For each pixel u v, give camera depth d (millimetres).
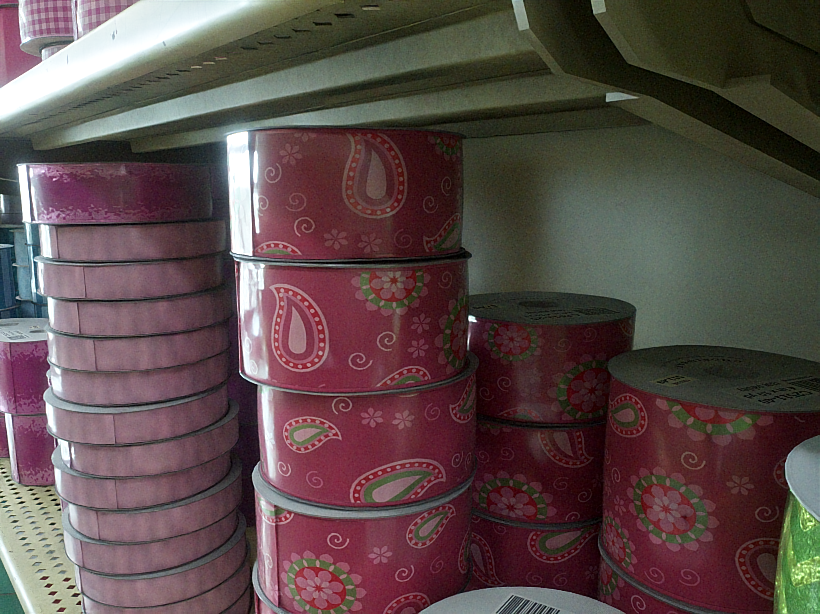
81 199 518
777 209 530
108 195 520
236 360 801
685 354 404
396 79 352
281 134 313
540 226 713
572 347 416
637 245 628
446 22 302
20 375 921
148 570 577
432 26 310
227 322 622
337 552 342
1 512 872
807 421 305
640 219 623
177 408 565
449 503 361
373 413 336
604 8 116
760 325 550
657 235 612
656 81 158
